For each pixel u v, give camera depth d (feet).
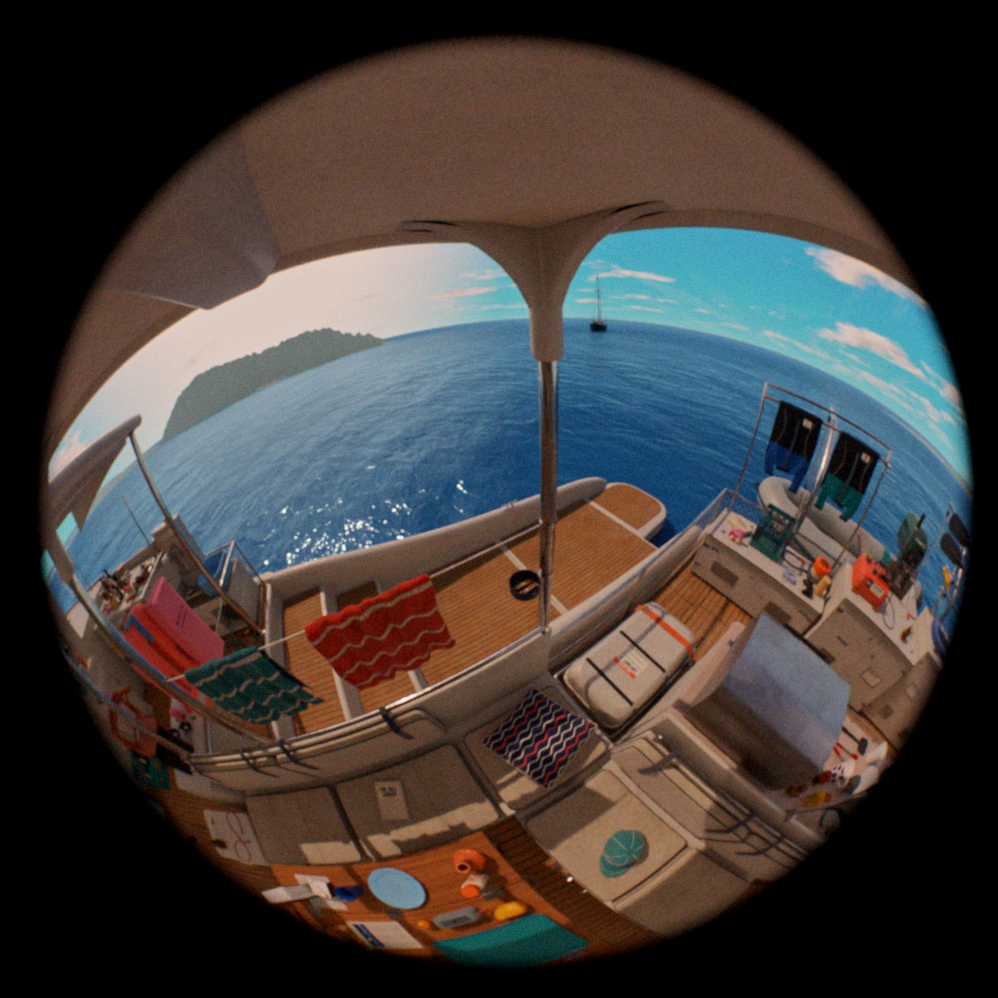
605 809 2.055
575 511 13.728
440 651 8.281
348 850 1.322
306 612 7.588
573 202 0.765
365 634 1.970
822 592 3.587
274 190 0.249
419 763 2.806
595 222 0.887
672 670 4.049
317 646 1.680
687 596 6.385
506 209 0.867
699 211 0.553
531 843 2.354
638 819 1.802
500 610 9.517
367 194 0.510
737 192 0.298
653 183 0.466
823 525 6.817
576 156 0.396
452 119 0.212
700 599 6.220
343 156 0.250
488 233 1.068
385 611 1.994
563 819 2.035
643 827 1.667
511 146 0.361
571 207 0.823
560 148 0.360
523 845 2.328
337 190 0.413
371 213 0.672
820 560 3.964
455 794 2.423
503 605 9.683
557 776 2.477
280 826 1.212
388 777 2.554
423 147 0.319
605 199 0.691
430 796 2.364
